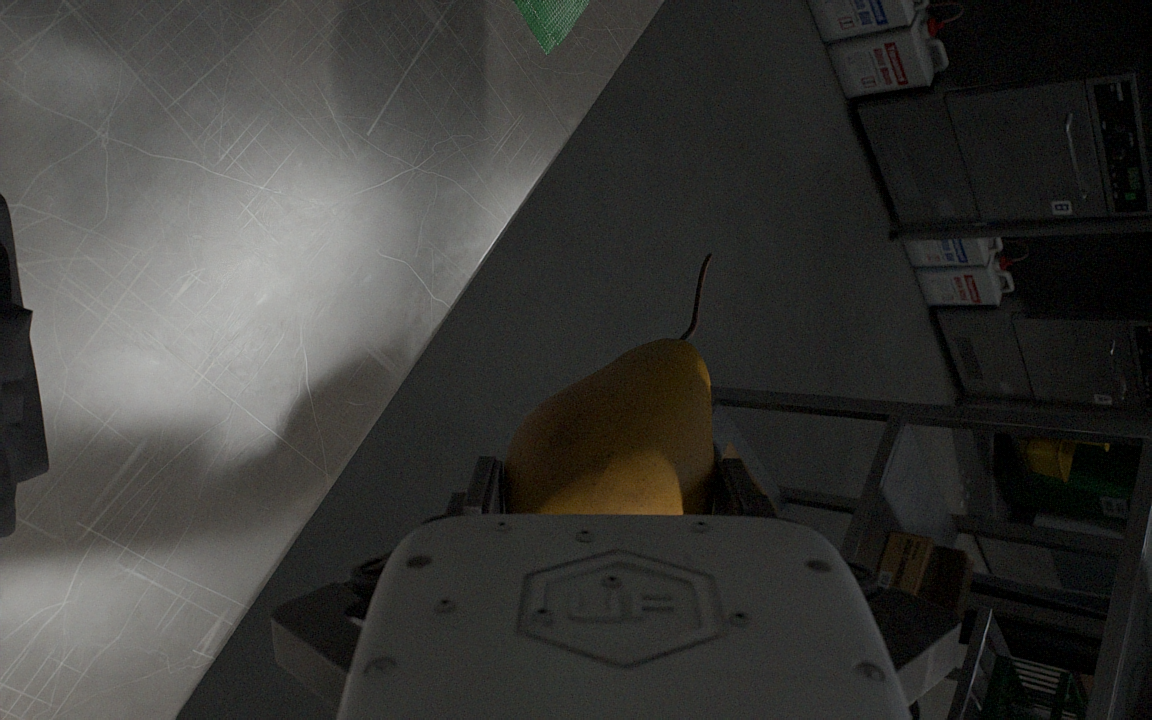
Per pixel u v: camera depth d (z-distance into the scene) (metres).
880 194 2.705
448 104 0.317
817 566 0.180
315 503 0.287
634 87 1.786
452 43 0.317
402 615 0.159
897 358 2.877
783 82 2.228
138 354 0.242
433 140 0.313
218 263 0.257
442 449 1.468
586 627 0.154
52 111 0.222
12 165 0.216
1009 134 2.282
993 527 1.720
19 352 0.212
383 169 0.298
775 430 2.299
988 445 3.663
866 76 2.393
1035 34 2.261
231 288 0.261
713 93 1.997
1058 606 1.911
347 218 0.289
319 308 0.283
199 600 0.259
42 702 0.228
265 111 0.265
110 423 0.237
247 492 0.268
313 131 0.278
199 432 0.256
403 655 0.147
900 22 2.212
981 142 2.344
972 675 1.729
